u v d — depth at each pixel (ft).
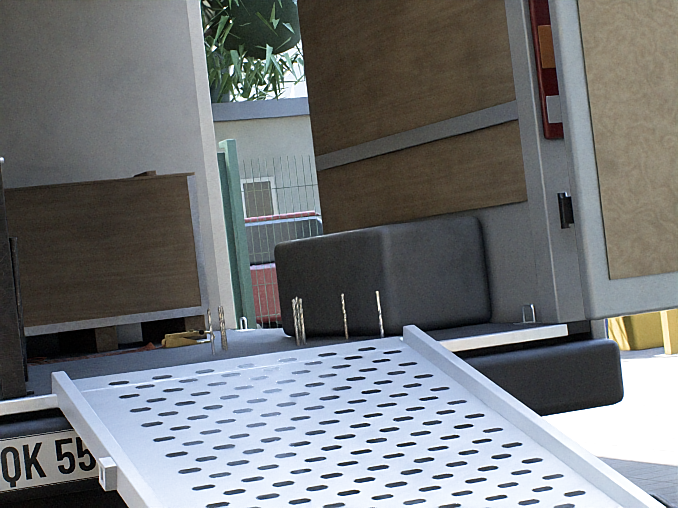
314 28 18.452
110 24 21.938
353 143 17.783
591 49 13.375
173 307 19.650
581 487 10.519
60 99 21.620
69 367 16.086
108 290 19.351
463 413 11.646
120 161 21.894
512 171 14.631
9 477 11.536
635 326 34.457
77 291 19.205
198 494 10.304
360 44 17.351
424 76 16.044
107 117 21.856
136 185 19.551
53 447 11.670
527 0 13.641
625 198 13.426
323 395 11.910
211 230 22.341
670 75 13.662
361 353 12.744
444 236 15.095
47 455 11.650
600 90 13.387
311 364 12.491
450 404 11.794
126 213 19.485
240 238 33.229
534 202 13.763
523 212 14.578
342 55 17.813
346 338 15.398
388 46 16.725
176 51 22.280
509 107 14.483
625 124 13.464
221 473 10.603
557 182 13.661
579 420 22.497
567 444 10.860
